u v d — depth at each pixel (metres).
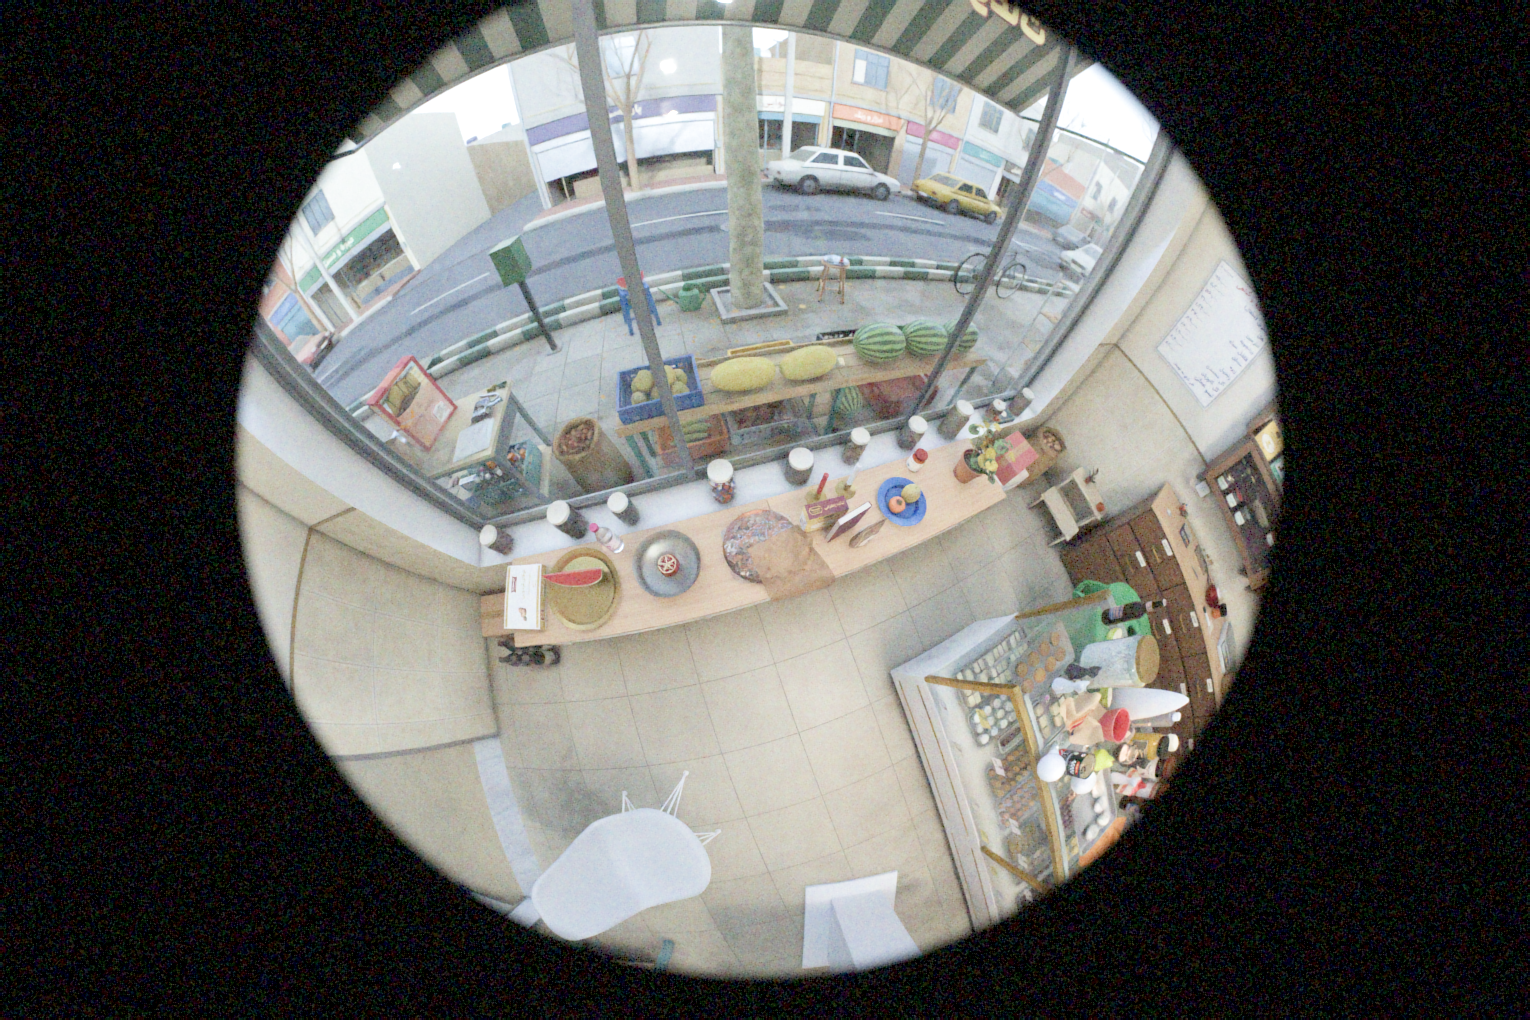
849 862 0.717
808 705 1.247
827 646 1.414
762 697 1.272
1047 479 1.946
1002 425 1.594
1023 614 0.998
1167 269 0.594
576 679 1.249
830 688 1.293
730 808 0.931
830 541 1.184
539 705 1.133
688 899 0.567
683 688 1.283
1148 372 0.953
